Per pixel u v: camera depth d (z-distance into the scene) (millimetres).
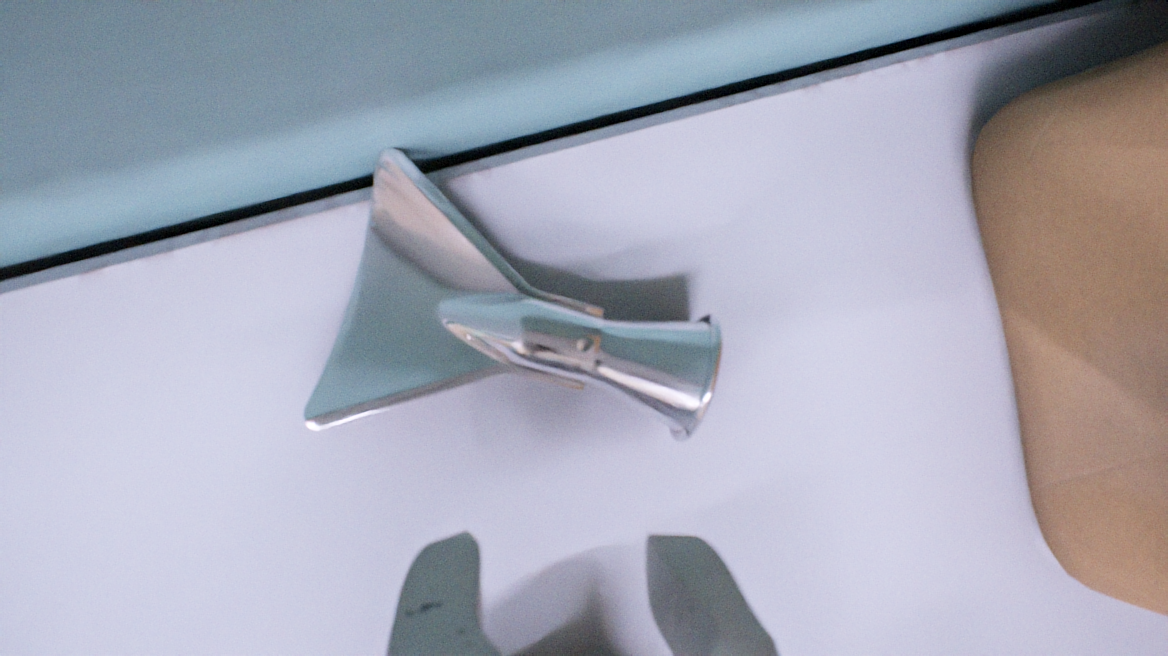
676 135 194
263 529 178
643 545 190
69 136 115
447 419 184
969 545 203
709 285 194
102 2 82
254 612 177
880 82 202
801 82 201
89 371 173
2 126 105
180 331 176
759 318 196
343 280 181
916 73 204
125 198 154
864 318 200
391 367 173
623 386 171
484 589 185
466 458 185
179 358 176
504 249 187
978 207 200
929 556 201
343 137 155
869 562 199
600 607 189
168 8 87
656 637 190
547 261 188
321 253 181
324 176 182
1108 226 165
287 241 180
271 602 178
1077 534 187
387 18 106
